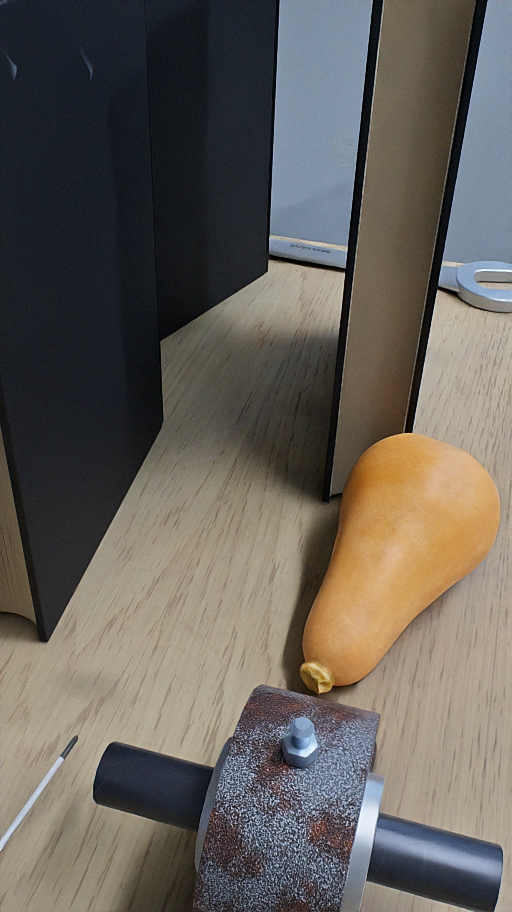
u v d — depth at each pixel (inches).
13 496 12.76
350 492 15.10
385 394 16.19
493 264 24.91
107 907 11.49
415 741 13.51
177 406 19.97
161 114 18.88
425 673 14.50
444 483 14.37
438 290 24.46
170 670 14.40
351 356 15.65
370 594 13.87
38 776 12.89
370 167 13.54
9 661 14.44
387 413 16.42
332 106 63.01
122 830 12.30
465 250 66.67
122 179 14.53
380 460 14.89
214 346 21.94
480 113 60.64
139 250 15.94
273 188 67.83
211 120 20.33
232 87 20.49
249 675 14.37
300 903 9.13
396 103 13.06
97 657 14.56
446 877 9.90
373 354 15.73
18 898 11.55
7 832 11.98
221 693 14.08
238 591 15.75
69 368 13.68
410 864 9.98
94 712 13.75
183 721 13.67
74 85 12.17
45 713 13.71
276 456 18.70
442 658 14.74
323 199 67.28
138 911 11.47
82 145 12.76
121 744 11.07
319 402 20.24
